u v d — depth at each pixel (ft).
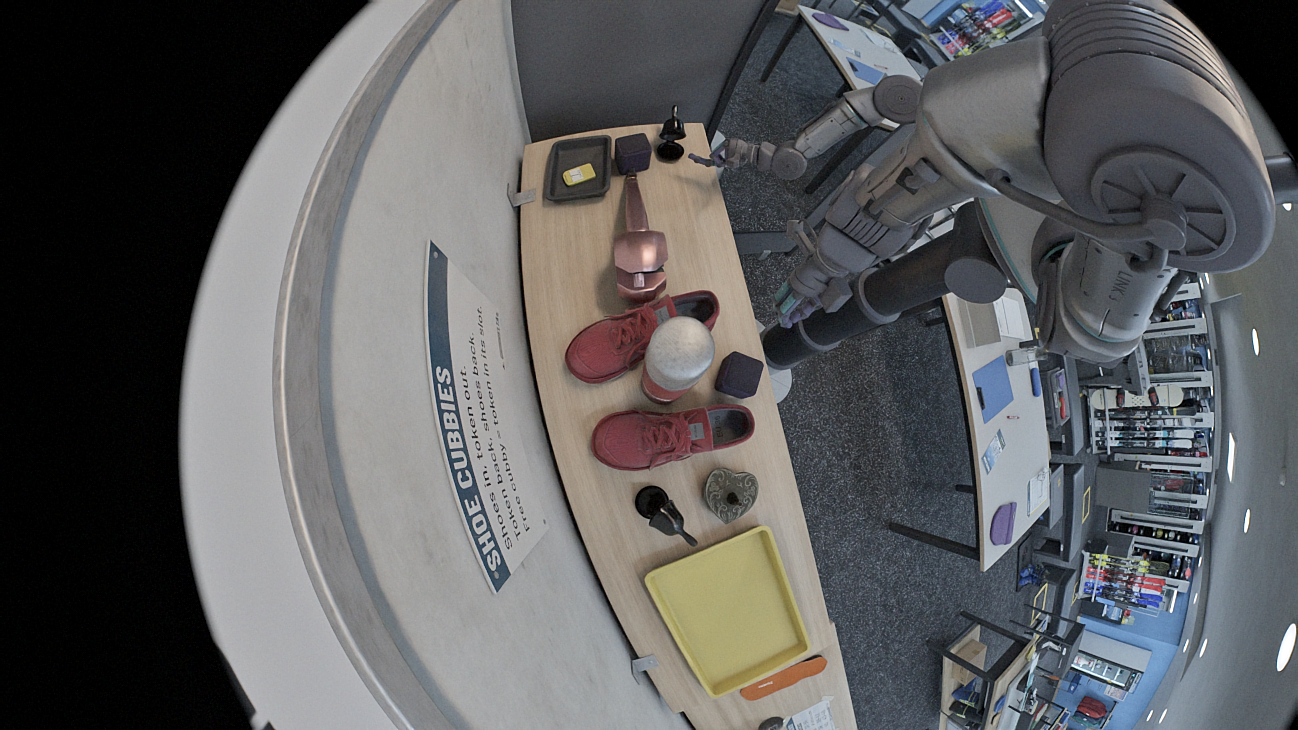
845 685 2.726
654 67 1.244
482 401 0.851
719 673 1.871
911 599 7.024
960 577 7.762
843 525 6.161
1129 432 9.790
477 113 0.594
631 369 1.673
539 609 0.862
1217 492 8.010
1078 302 0.501
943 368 7.182
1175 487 10.660
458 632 0.418
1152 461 11.781
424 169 0.389
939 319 6.545
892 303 1.809
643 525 1.714
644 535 1.716
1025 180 0.262
